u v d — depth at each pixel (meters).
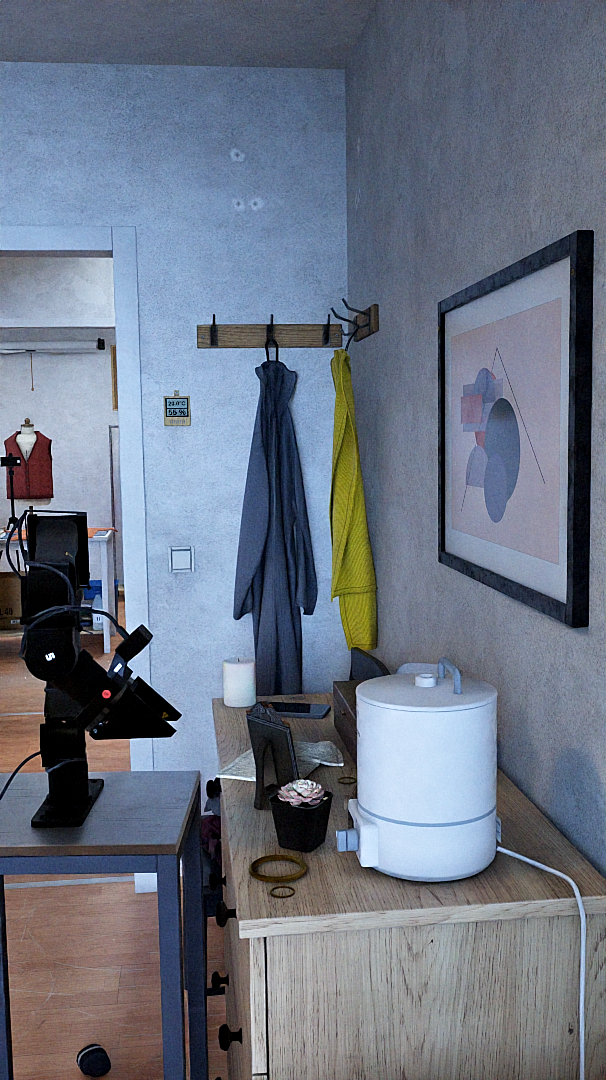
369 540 2.752
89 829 1.508
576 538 1.313
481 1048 1.221
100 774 1.753
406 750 1.226
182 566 3.141
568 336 1.332
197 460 3.125
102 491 9.253
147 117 3.007
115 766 4.477
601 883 1.239
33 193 2.993
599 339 1.270
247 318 3.098
